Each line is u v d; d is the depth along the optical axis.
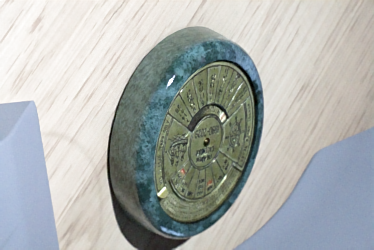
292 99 0.480
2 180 0.189
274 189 0.486
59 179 0.390
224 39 0.414
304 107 0.488
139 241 0.429
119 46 0.396
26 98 0.370
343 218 0.149
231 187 0.437
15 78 0.365
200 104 0.410
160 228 0.410
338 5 0.489
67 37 0.377
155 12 0.405
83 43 0.383
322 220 0.148
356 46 0.507
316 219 0.149
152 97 0.393
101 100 0.396
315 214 0.150
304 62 0.480
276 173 0.484
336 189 0.157
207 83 0.410
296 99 0.482
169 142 0.402
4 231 0.190
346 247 0.141
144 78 0.399
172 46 0.405
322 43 0.486
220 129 0.422
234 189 0.436
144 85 0.397
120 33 0.395
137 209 0.405
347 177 0.162
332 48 0.493
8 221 0.191
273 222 0.148
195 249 0.456
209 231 0.460
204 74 0.407
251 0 0.444
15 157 0.193
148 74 0.399
